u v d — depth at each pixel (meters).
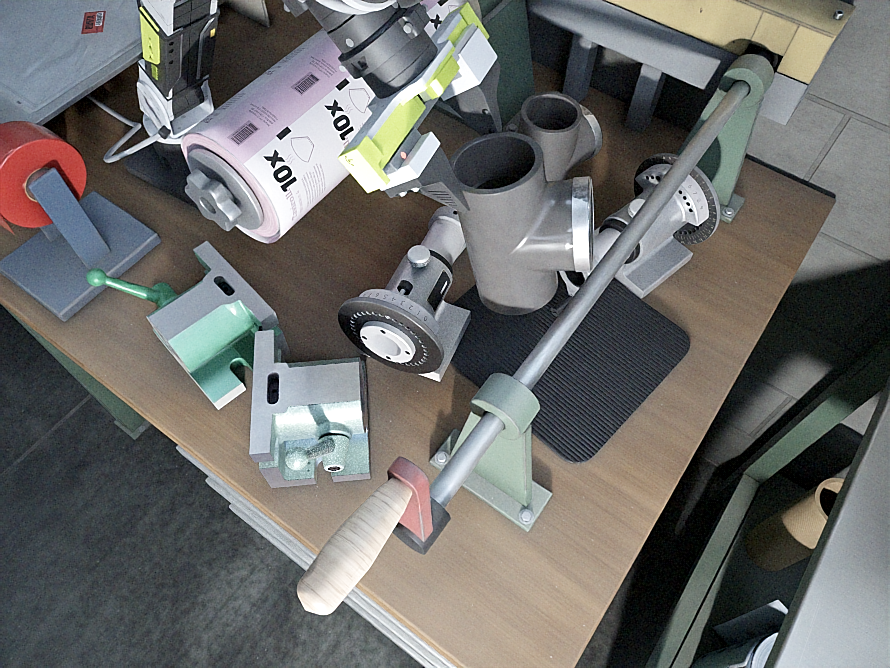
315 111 0.697
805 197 0.964
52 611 1.494
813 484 1.494
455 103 0.551
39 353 1.824
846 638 0.669
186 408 0.788
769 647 1.029
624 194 0.964
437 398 0.798
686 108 1.018
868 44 0.809
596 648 1.466
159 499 1.624
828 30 0.751
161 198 0.952
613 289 0.874
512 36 0.949
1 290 0.870
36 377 1.787
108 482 1.644
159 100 0.835
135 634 1.472
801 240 0.924
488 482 0.738
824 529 0.745
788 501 1.452
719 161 0.898
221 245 0.910
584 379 0.807
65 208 0.786
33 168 0.743
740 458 1.594
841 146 0.917
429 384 0.807
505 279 0.583
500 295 0.602
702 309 0.865
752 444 1.525
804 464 1.463
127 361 0.819
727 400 1.466
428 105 0.506
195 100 0.866
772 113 0.854
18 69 0.936
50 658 1.446
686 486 1.653
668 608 1.509
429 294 0.755
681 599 1.349
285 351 0.807
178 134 0.894
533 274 0.583
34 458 1.673
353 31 0.456
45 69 0.937
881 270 1.014
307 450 0.628
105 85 1.070
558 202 0.541
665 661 1.291
